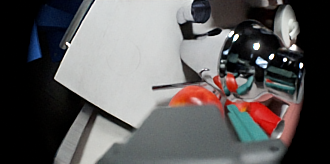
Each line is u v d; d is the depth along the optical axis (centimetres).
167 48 26.1
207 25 27.4
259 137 6.9
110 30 22.4
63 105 103.6
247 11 29.5
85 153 17.9
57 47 91.4
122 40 23.4
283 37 22.4
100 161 5.8
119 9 22.0
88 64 22.6
